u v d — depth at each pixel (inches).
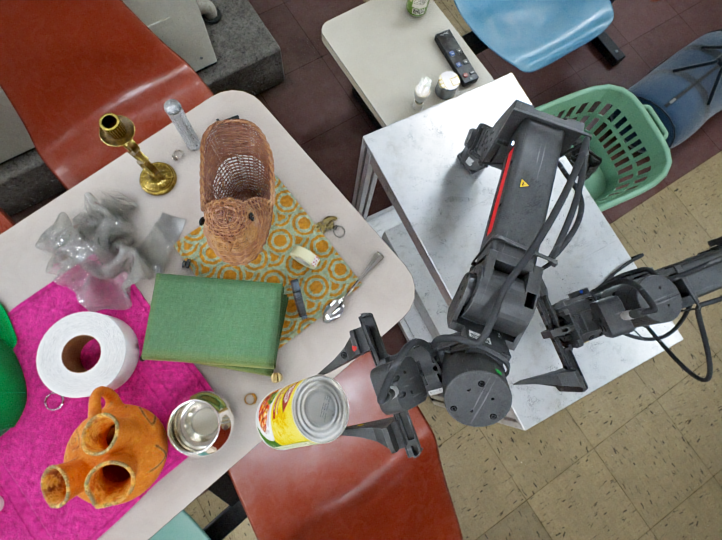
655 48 76.78
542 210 18.81
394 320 33.53
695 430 62.15
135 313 32.25
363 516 39.26
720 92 65.85
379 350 20.53
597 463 60.25
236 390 31.63
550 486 59.17
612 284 22.74
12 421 29.54
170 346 29.44
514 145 20.51
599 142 69.13
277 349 30.99
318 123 69.28
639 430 61.64
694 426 62.27
